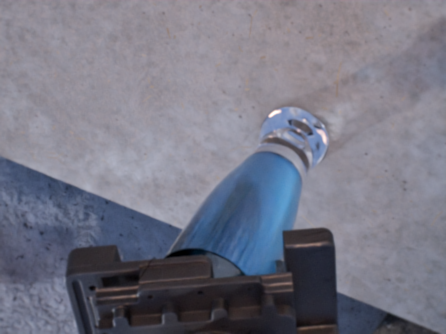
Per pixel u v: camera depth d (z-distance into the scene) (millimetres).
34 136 730
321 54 612
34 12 670
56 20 667
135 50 658
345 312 1795
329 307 459
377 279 691
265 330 432
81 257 441
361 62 606
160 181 711
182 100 667
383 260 680
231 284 422
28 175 1549
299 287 451
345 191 660
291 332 434
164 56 653
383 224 664
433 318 692
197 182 700
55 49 681
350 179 654
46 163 740
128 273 433
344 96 622
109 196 736
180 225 727
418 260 670
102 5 648
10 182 1555
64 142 723
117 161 715
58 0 658
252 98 647
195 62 647
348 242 682
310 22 603
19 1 670
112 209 1542
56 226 1560
